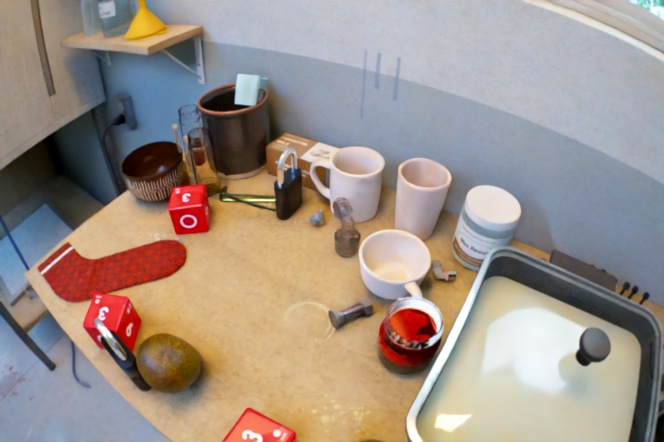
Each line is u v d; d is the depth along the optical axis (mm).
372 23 572
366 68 630
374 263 586
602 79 421
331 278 588
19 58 776
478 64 523
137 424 1175
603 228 544
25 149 928
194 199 621
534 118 521
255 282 578
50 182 1805
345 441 404
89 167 1620
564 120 493
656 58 347
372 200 652
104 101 1185
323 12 602
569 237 593
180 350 401
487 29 481
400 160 706
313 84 707
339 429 416
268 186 747
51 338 1387
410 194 584
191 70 808
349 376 470
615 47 381
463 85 557
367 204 652
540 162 555
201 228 641
